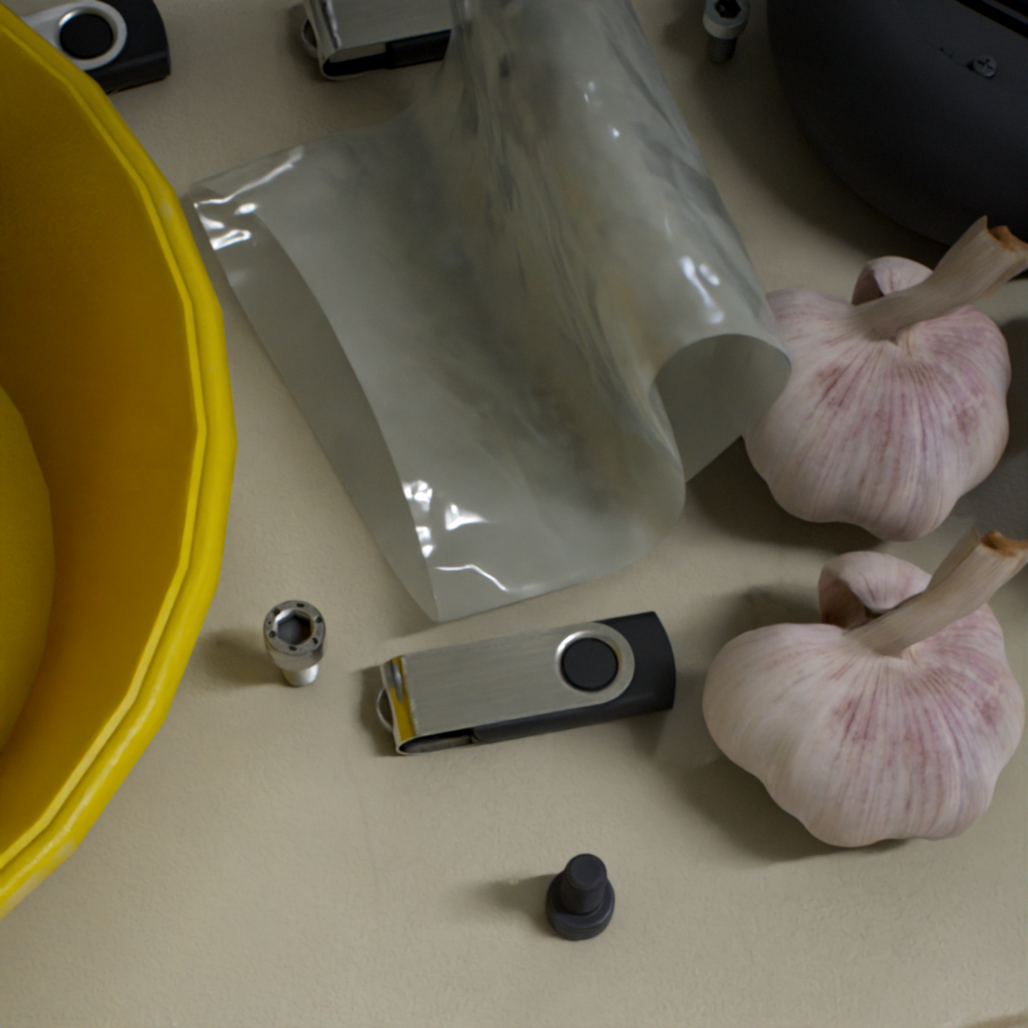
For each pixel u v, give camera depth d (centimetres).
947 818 41.7
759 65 49.4
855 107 45.2
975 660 41.3
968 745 41.1
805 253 48.0
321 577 45.5
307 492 46.0
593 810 44.1
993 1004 43.1
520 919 43.4
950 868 43.9
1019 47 45.9
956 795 41.3
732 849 44.0
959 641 41.5
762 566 45.8
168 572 38.9
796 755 41.0
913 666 41.1
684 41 49.6
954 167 44.8
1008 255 40.4
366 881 43.6
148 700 38.2
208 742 44.3
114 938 43.1
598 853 43.9
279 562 45.6
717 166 48.6
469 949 43.2
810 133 46.9
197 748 44.3
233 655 44.9
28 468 45.6
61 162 42.4
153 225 40.8
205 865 43.6
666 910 43.5
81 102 41.6
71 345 44.0
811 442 43.0
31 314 44.7
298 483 46.1
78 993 42.8
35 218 43.6
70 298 43.6
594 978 43.1
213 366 40.2
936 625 39.7
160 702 38.4
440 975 43.0
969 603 39.3
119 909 43.3
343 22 48.2
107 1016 42.6
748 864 43.9
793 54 46.2
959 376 43.0
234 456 40.0
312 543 45.7
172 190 41.6
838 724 40.8
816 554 45.9
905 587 41.9
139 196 41.0
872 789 40.9
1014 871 44.0
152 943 43.1
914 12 46.1
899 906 43.7
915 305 41.7
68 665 42.7
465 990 43.0
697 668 45.1
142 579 40.2
